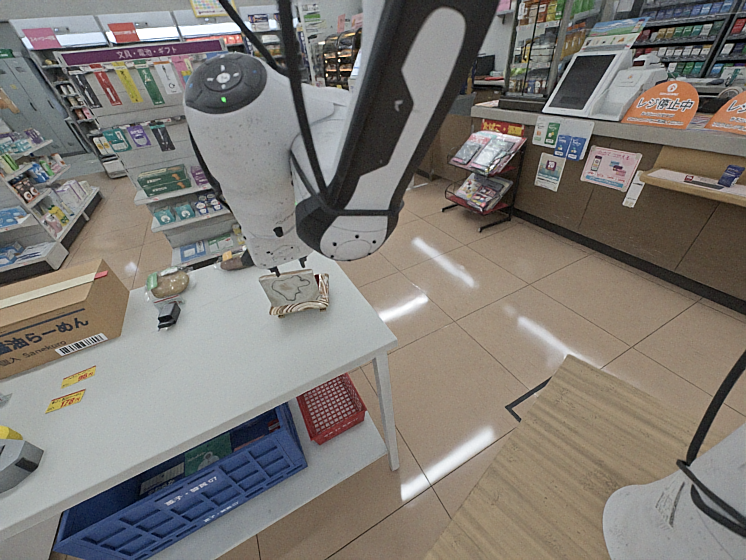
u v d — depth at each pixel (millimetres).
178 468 1004
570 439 419
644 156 1630
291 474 959
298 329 695
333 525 1003
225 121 232
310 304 705
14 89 5960
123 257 2670
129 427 539
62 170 3556
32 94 6099
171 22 4252
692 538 244
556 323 1603
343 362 608
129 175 2029
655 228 1703
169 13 4199
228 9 208
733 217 1417
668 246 1680
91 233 3169
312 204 251
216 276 906
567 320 1612
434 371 1439
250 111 234
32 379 650
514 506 366
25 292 705
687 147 1450
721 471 224
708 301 1625
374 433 1054
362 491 1073
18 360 656
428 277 2025
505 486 383
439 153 3127
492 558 331
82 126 4505
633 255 1872
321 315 725
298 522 1019
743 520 202
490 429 1202
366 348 631
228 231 2525
